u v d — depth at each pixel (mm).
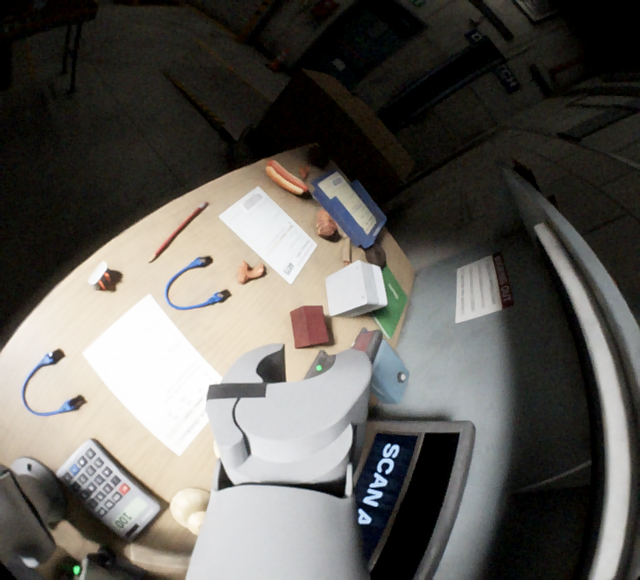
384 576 115
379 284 514
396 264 845
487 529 164
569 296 164
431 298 730
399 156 1668
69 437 147
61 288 201
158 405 262
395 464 239
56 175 659
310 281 541
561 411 215
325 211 663
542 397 261
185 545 179
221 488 78
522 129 1320
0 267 369
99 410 198
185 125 1398
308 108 1350
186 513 193
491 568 105
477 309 539
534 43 1017
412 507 177
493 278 568
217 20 2161
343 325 567
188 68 1533
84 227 801
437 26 1547
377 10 1742
